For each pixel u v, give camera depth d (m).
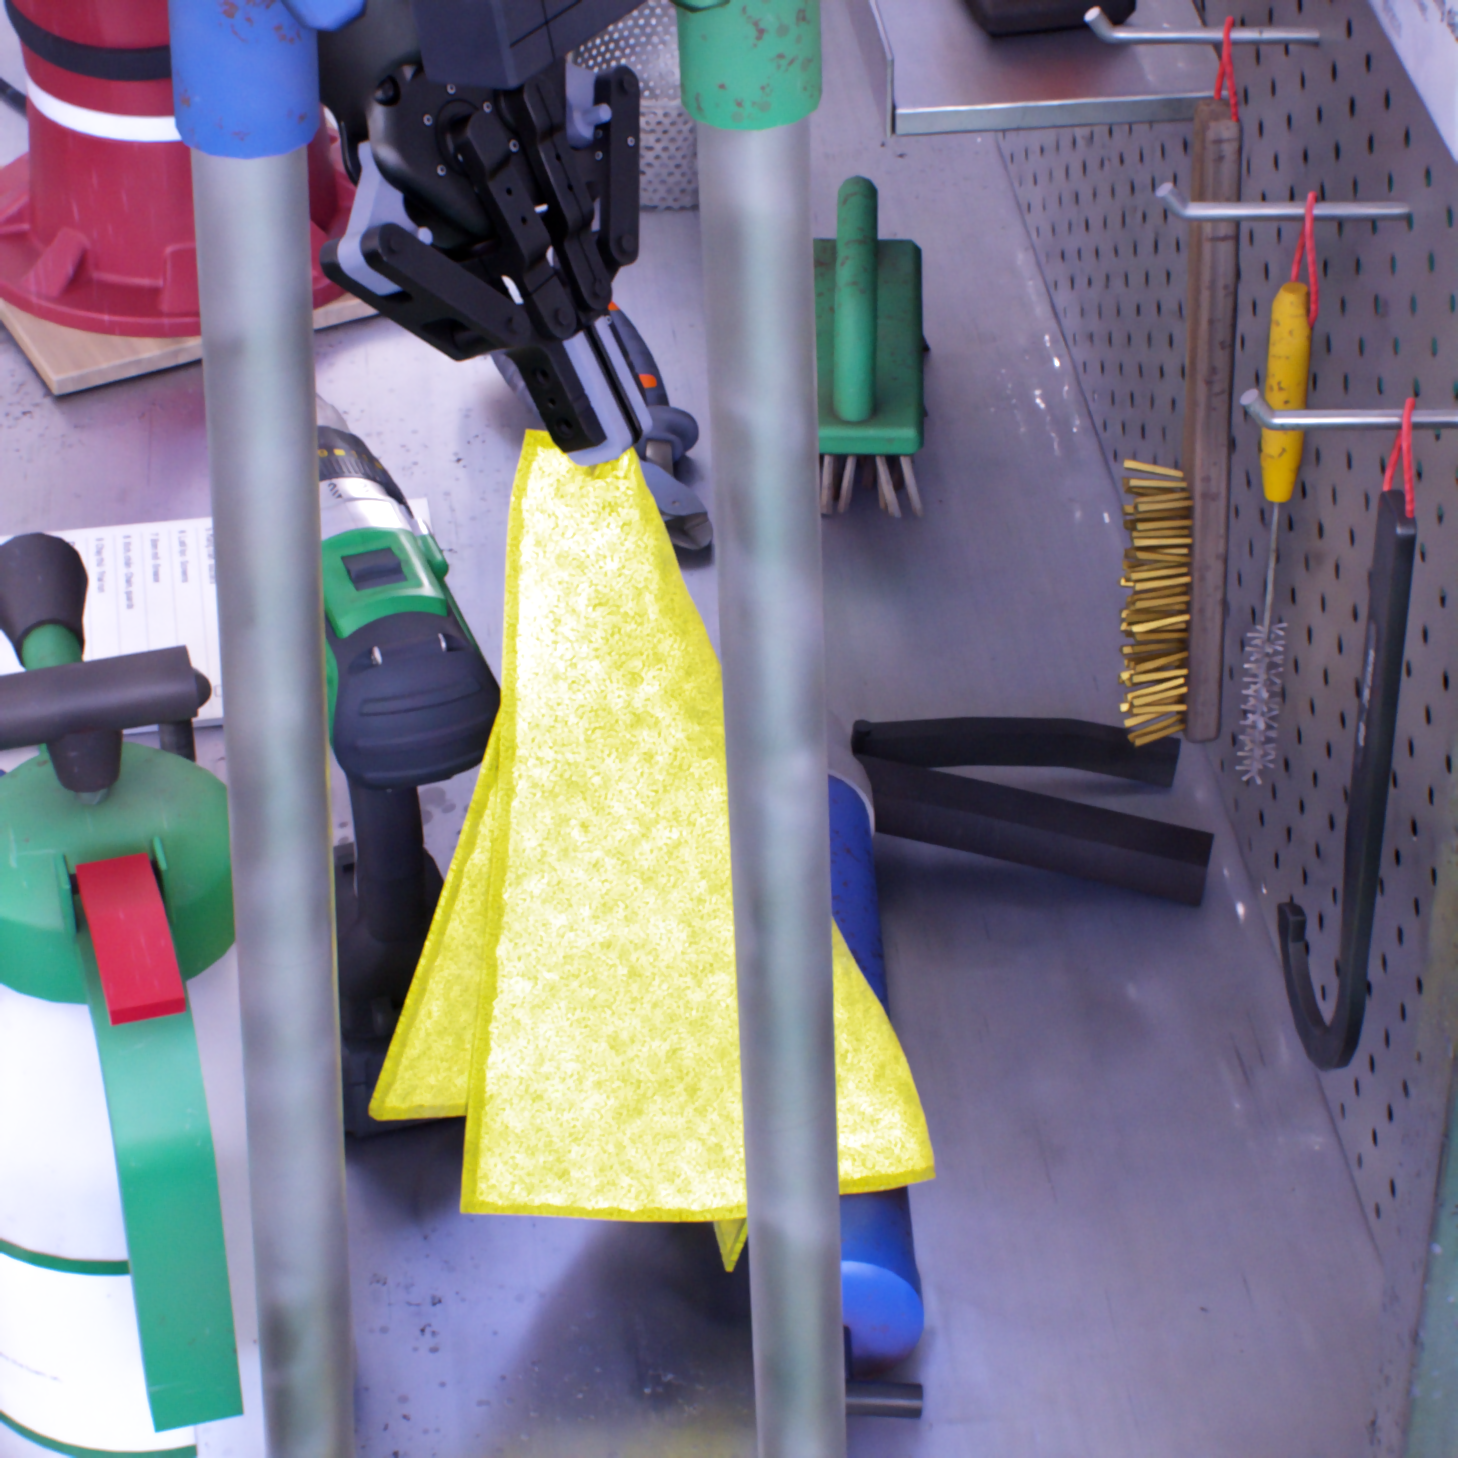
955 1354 1.255
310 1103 0.971
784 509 0.880
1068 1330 1.263
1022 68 1.402
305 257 0.838
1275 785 1.399
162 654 1.079
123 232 1.770
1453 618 1.146
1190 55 1.410
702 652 1.150
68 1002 1.091
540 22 0.981
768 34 0.806
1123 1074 1.365
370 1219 1.308
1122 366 1.639
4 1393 1.175
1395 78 1.171
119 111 1.737
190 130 0.812
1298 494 1.333
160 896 1.036
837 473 1.673
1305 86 1.285
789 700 0.912
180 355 1.759
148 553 1.632
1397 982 1.240
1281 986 1.403
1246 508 1.417
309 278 0.844
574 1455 1.220
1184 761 1.514
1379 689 1.105
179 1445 1.169
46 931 1.075
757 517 0.881
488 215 1.067
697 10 0.712
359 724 1.185
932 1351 1.256
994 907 1.441
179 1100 1.036
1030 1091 1.358
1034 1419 1.231
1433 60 1.126
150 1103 1.034
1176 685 1.411
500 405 1.734
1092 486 1.675
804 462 0.877
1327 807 1.321
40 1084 1.104
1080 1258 1.290
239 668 0.893
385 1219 1.308
